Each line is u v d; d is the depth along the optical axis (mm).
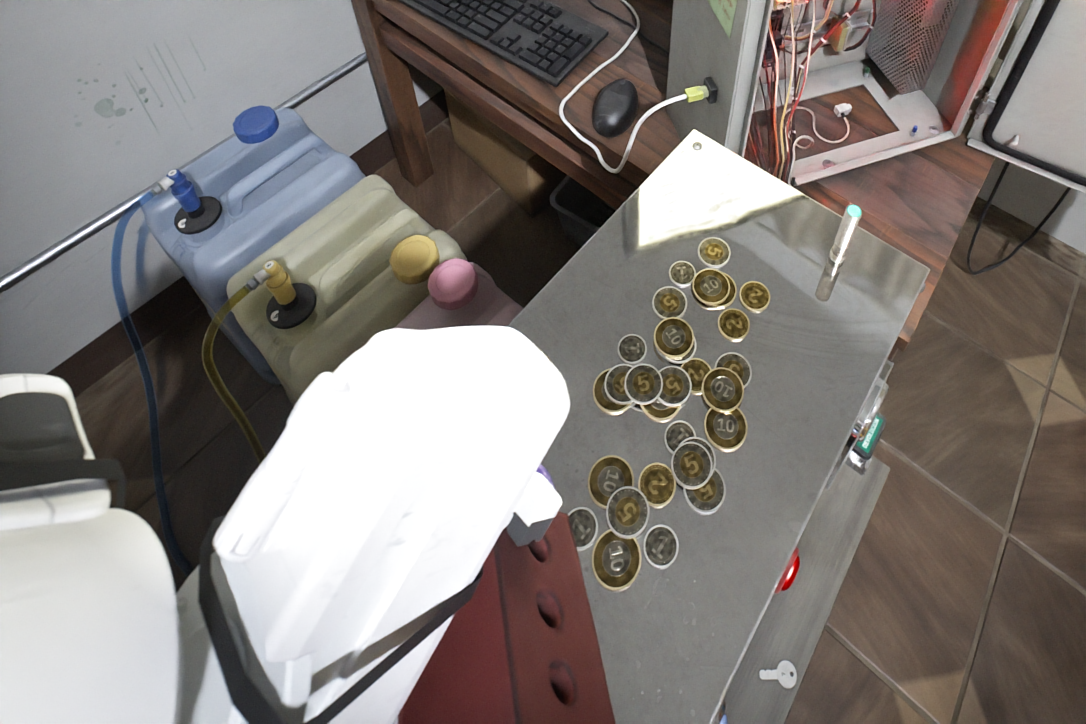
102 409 1243
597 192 1119
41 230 1088
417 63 1308
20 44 964
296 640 177
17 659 132
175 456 1193
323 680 193
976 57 978
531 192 1532
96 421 1228
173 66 1154
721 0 772
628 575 380
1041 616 1085
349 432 185
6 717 125
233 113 1283
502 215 1590
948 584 1110
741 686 786
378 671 191
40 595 142
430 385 197
